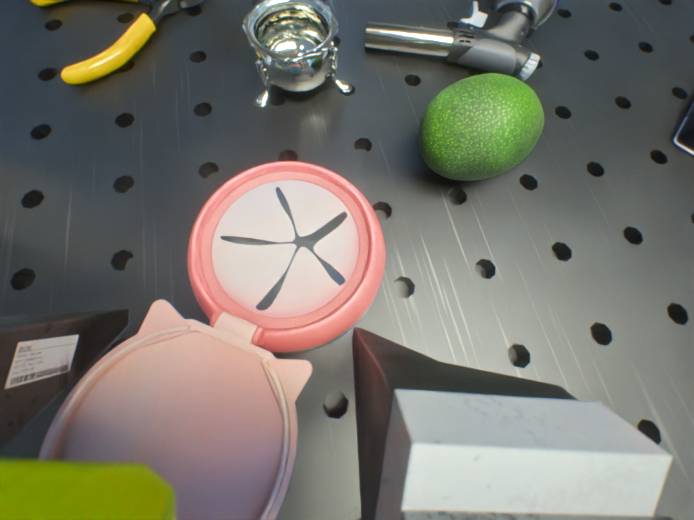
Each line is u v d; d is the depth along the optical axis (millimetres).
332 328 103
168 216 175
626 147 208
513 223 184
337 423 144
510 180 194
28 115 193
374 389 63
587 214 189
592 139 209
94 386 86
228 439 86
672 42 246
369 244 113
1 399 64
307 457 139
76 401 82
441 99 148
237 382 91
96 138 190
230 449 85
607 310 169
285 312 104
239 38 224
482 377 60
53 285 159
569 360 159
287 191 120
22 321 72
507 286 171
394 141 200
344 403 158
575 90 223
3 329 63
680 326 168
